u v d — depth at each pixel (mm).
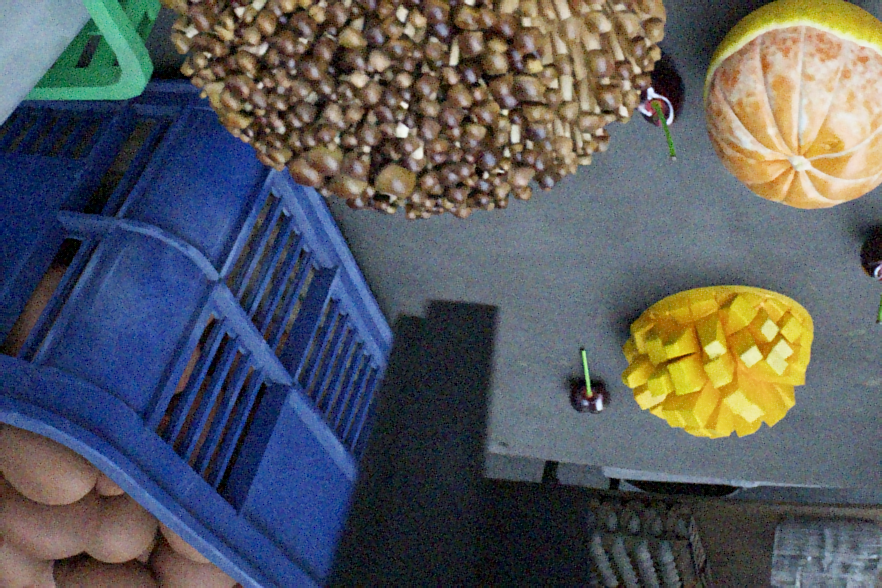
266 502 433
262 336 436
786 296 449
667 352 441
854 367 479
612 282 478
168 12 427
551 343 537
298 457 465
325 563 488
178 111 436
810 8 294
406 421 51
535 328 529
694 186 411
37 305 376
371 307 533
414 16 215
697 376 443
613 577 1934
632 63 263
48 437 328
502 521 53
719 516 1839
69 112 461
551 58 240
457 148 238
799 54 283
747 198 407
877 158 281
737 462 591
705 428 453
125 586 415
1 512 343
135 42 341
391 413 53
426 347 58
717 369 429
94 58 375
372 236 507
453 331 60
